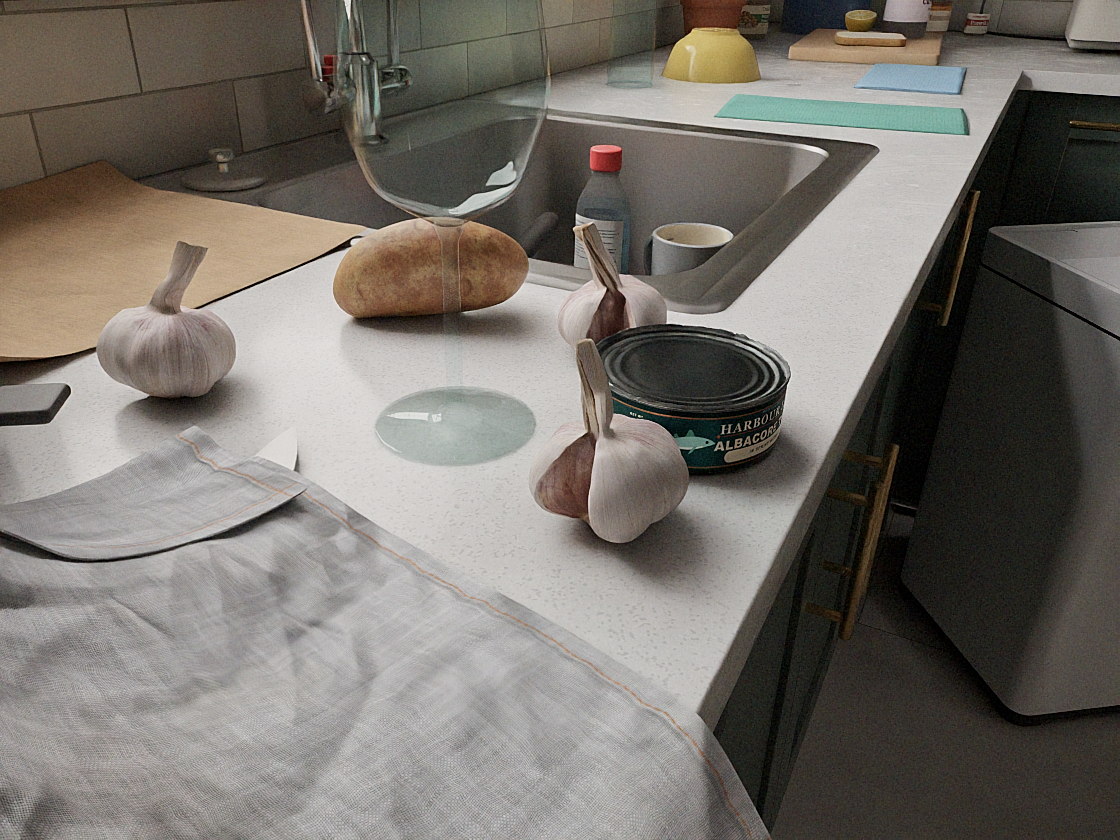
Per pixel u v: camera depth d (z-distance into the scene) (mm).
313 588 299
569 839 220
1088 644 1387
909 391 1689
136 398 422
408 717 248
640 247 1064
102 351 406
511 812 227
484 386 440
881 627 1653
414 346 480
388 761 235
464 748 241
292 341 483
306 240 625
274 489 336
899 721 1459
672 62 1354
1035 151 1557
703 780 244
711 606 300
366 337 489
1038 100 1525
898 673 1552
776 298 553
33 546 280
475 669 264
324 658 273
